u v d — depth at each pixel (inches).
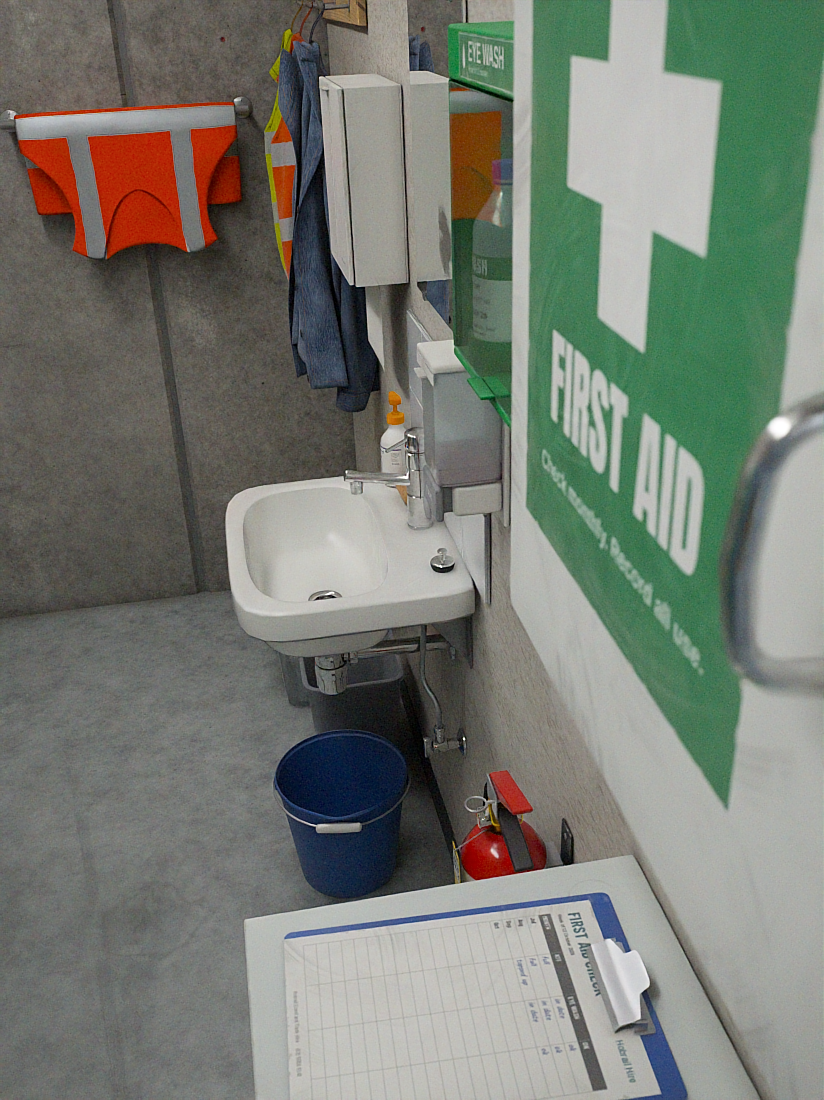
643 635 20.37
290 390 125.45
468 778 80.33
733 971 18.11
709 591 17.17
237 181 111.68
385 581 68.42
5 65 105.10
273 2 106.84
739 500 11.96
